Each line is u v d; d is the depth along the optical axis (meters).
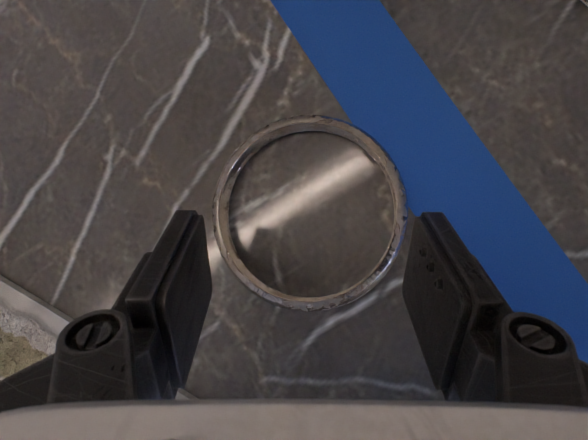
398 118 0.144
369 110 0.146
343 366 0.142
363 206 0.144
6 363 0.160
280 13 0.155
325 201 0.147
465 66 0.142
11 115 0.172
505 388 0.063
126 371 0.066
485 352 0.077
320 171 0.148
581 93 0.135
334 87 0.149
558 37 0.137
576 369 0.067
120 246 0.160
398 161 0.143
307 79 0.151
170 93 0.161
